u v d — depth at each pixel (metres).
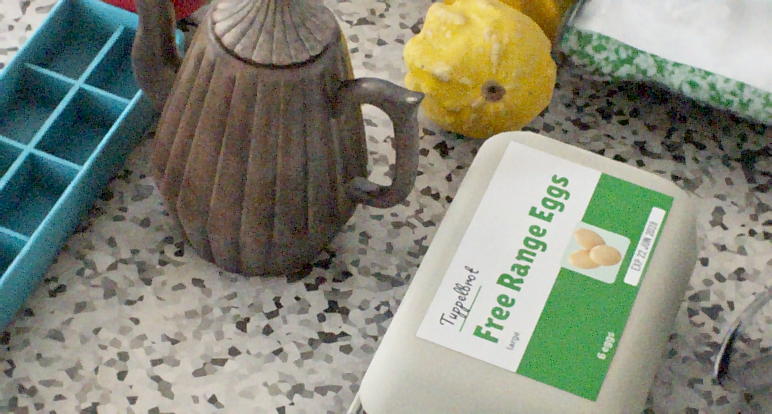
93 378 0.800
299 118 0.783
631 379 0.747
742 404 0.830
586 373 0.741
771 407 0.830
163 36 0.818
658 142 0.931
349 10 0.969
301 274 0.850
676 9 0.916
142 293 0.833
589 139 0.927
